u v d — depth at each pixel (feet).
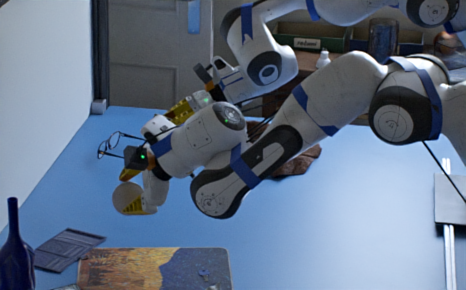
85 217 9.084
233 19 8.475
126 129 10.833
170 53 12.578
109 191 9.545
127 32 12.588
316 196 9.551
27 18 9.018
